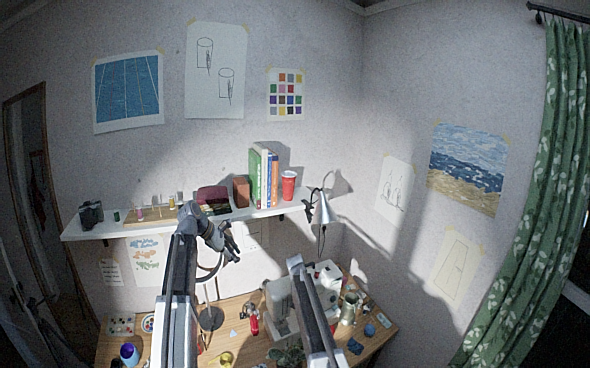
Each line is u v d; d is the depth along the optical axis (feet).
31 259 1.388
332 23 3.313
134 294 2.792
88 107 1.881
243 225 3.513
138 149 2.420
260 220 3.649
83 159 1.985
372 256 3.931
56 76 1.421
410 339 2.968
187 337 1.057
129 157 2.374
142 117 2.343
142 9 1.941
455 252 2.325
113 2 1.669
